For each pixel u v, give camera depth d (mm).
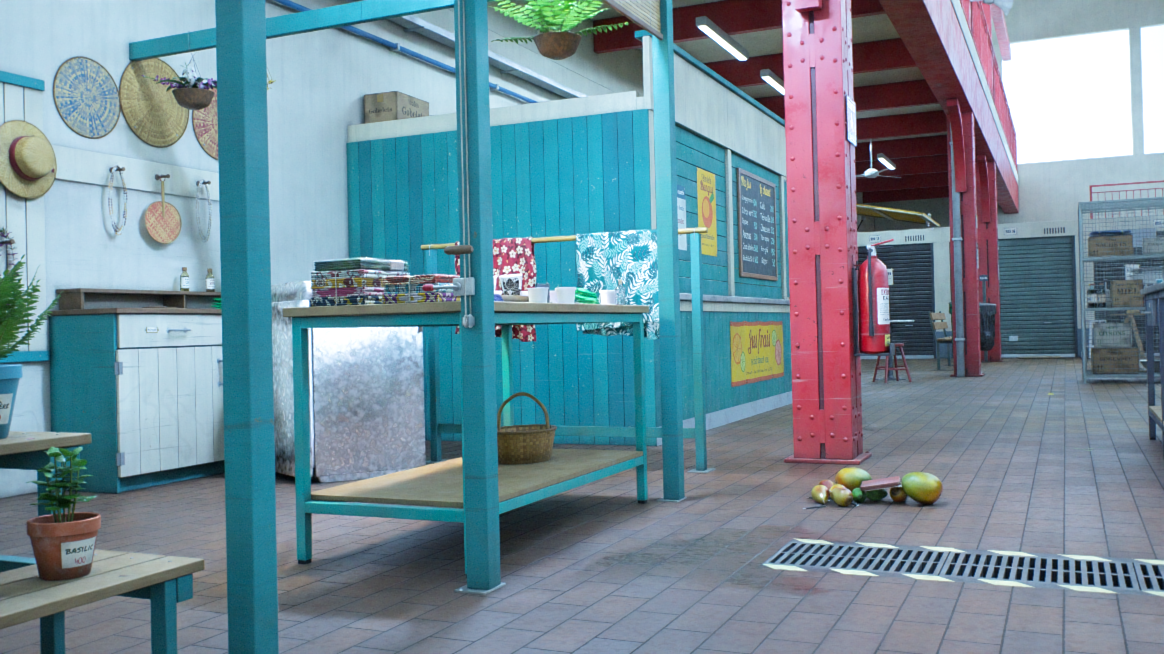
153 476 5191
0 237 4903
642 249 5360
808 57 5481
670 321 4368
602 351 6532
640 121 6429
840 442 5414
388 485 3514
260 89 2133
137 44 5602
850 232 5494
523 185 6756
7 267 4934
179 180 5907
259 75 2131
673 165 4394
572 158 6615
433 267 5862
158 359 5176
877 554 3351
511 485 3447
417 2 4887
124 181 5509
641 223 6426
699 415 5229
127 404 4998
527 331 5661
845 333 5403
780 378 9205
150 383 5126
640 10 4167
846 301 5401
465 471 2944
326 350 5143
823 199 5449
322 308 3274
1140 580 2877
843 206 5408
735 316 7999
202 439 5425
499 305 3209
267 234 2141
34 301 2155
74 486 1988
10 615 1711
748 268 8407
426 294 3145
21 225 5003
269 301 2141
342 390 5179
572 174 6615
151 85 5754
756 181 8697
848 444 5397
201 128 6082
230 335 2103
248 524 2085
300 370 3334
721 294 7774
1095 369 11437
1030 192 26198
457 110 2955
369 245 7240
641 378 4324
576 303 3851
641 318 4336
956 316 13339
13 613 1716
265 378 2124
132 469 5014
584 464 3935
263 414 2116
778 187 9443
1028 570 3038
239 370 2094
